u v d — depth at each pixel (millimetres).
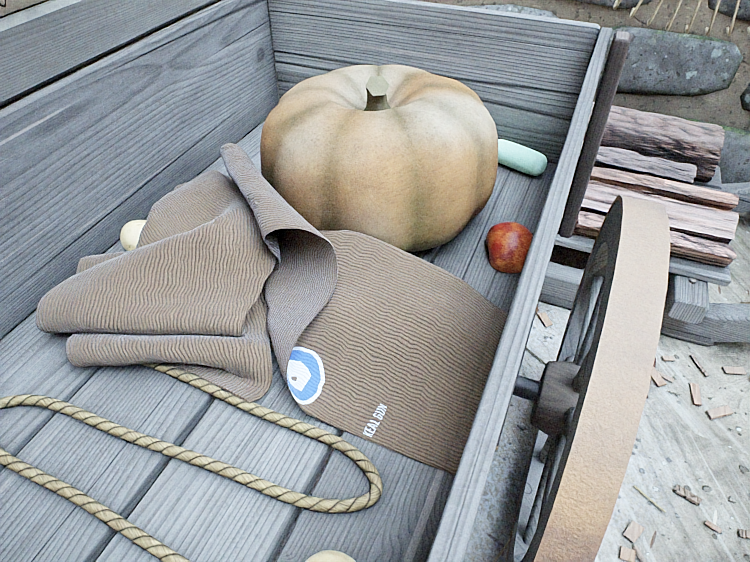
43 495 444
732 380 989
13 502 440
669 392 970
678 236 985
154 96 676
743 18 1150
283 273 610
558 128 787
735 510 812
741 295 1152
